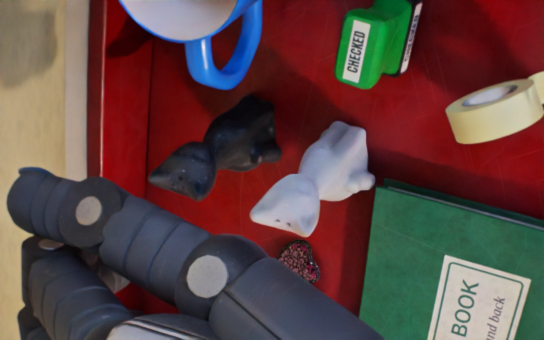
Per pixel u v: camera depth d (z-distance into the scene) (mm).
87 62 457
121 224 204
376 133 459
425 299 481
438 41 411
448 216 443
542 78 394
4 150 383
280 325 177
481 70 409
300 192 390
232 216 544
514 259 437
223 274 190
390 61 391
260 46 463
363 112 456
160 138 538
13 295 440
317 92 462
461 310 472
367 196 485
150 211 206
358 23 352
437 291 473
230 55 476
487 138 371
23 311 250
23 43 364
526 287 443
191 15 382
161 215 205
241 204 535
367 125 459
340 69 370
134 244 201
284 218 391
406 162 460
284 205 388
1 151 381
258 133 469
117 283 304
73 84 452
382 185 476
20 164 402
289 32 449
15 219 221
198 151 411
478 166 440
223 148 438
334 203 499
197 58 382
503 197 443
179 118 521
